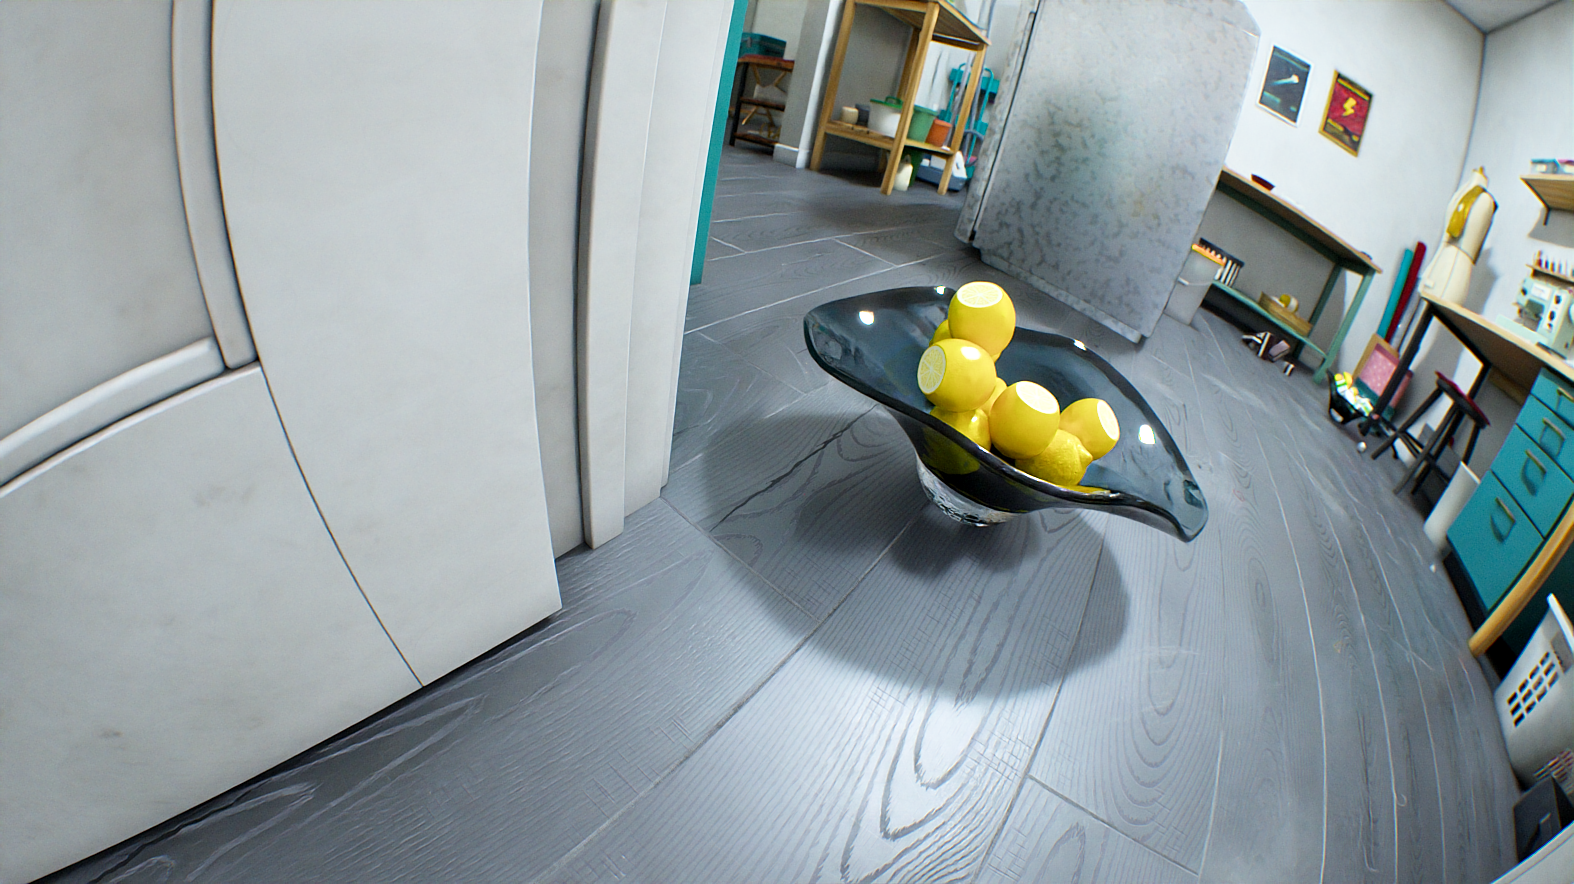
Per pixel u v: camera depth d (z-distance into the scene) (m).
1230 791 0.261
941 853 0.243
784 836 0.246
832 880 0.226
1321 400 1.535
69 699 0.067
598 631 0.336
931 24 1.567
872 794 0.273
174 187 0.080
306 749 0.198
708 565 0.402
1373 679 0.343
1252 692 0.345
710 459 0.503
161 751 0.113
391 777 0.216
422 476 0.200
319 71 0.094
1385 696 0.316
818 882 0.225
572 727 0.277
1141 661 0.376
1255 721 0.316
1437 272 0.970
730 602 0.377
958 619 0.396
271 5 0.070
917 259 1.243
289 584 0.163
